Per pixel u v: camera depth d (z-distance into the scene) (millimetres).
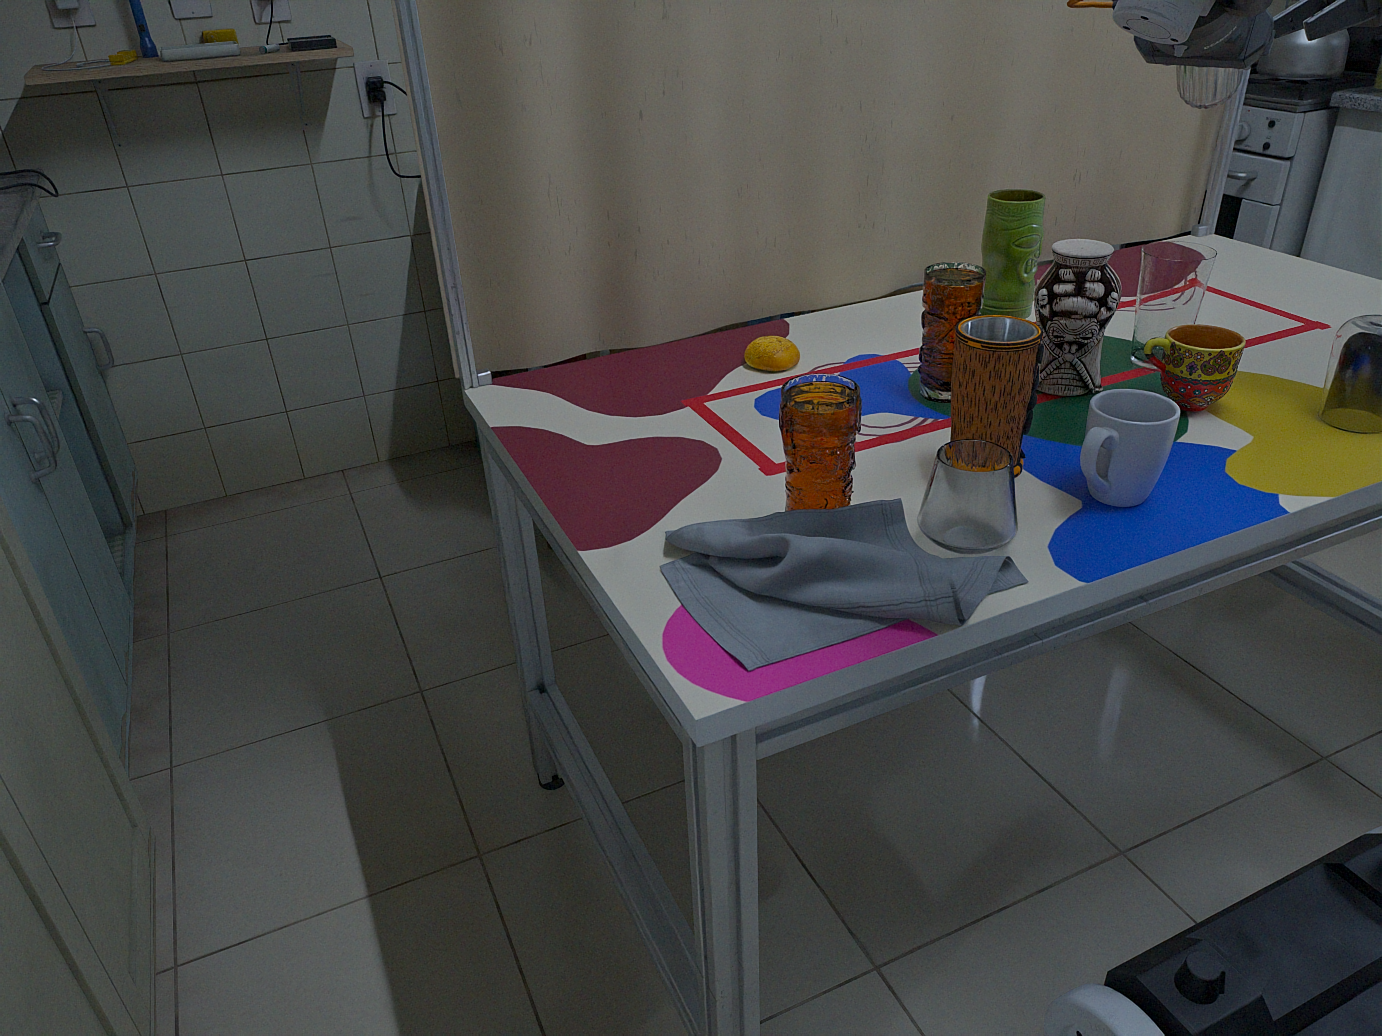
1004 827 1622
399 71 2405
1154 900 1492
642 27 1287
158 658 2098
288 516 2588
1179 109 1725
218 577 2355
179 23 2185
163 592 2311
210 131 2300
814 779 1729
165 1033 1378
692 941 1207
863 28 1420
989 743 1785
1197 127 1760
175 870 1618
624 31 1281
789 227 1521
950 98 1543
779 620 895
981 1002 1366
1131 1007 1140
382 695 1967
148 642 2148
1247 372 1318
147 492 2603
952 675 923
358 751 1835
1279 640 1995
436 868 1599
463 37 1215
